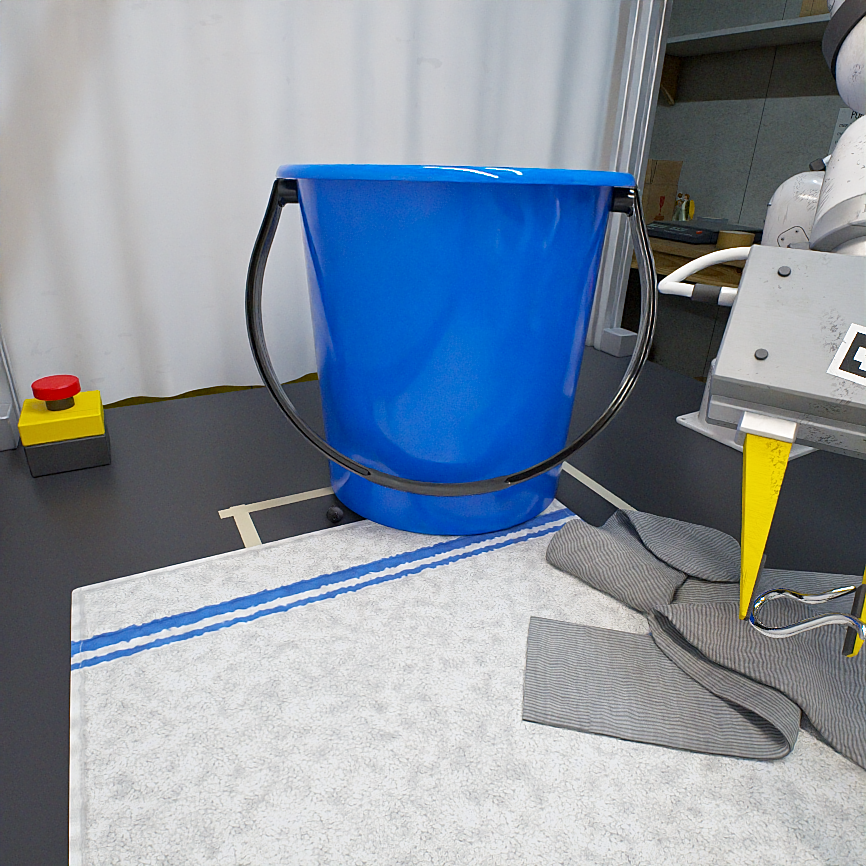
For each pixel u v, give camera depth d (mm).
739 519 517
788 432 295
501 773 291
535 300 398
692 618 365
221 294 721
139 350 703
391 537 470
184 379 737
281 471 569
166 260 673
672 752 303
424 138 758
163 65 601
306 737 305
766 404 304
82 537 461
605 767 295
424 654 360
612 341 941
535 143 824
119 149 610
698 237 1786
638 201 456
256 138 656
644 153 854
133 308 682
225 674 340
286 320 757
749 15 2022
